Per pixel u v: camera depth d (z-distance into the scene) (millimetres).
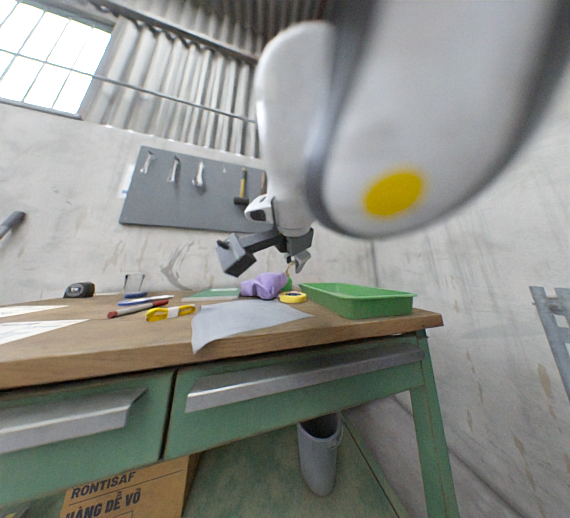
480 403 570
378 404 873
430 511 313
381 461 609
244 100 1136
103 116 851
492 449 535
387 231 71
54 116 763
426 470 325
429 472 320
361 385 295
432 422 323
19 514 351
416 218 61
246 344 232
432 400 335
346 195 65
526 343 481
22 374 165
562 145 440
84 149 767
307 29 85
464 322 628
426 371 348
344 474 459
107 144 802
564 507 406
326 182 69
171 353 205
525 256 492
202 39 1108
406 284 883
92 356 183
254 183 972
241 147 1038
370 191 59
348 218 73
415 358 306
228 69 1190
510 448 498
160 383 214
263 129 128
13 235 626
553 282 442
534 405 460
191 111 1013
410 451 643
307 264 974
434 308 738
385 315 335
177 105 970
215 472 462
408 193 54
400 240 937
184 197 830
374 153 51
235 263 181
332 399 274
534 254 476
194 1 1236
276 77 99
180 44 1090
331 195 70
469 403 599
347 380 290
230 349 225
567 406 411
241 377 229
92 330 246
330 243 1061
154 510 364
